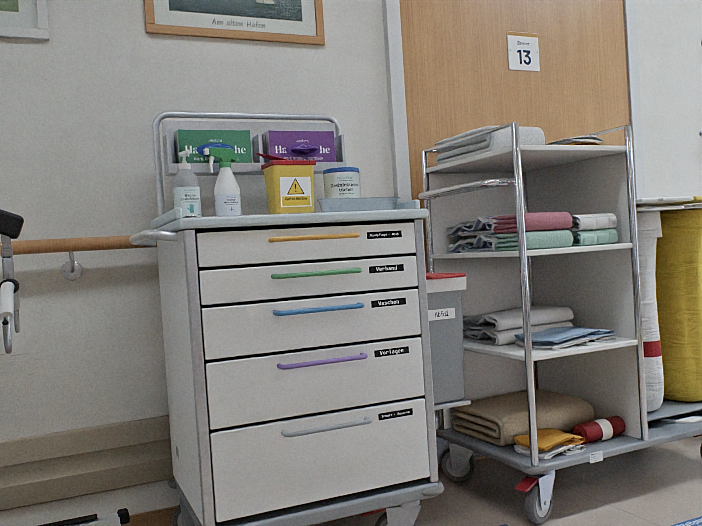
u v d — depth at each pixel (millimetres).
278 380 1665
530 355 1949
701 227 2352
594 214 2123
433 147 2332
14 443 1984
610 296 2232
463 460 2389
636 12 3005
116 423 2106
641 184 2968
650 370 2273
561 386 2472
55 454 2024
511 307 2546
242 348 1630
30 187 2020
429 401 1832
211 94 2240
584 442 2128
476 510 2143
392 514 1838
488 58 2660
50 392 2039
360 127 2458
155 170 2029
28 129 2019
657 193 3050
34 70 2026
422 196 2284
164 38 2180
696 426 2255
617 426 2180
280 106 2336
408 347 1805
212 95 2242
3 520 1986
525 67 2727
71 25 2069
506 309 2536
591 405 2303
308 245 1697
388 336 1782
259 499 1644
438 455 2557
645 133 3023
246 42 2289
